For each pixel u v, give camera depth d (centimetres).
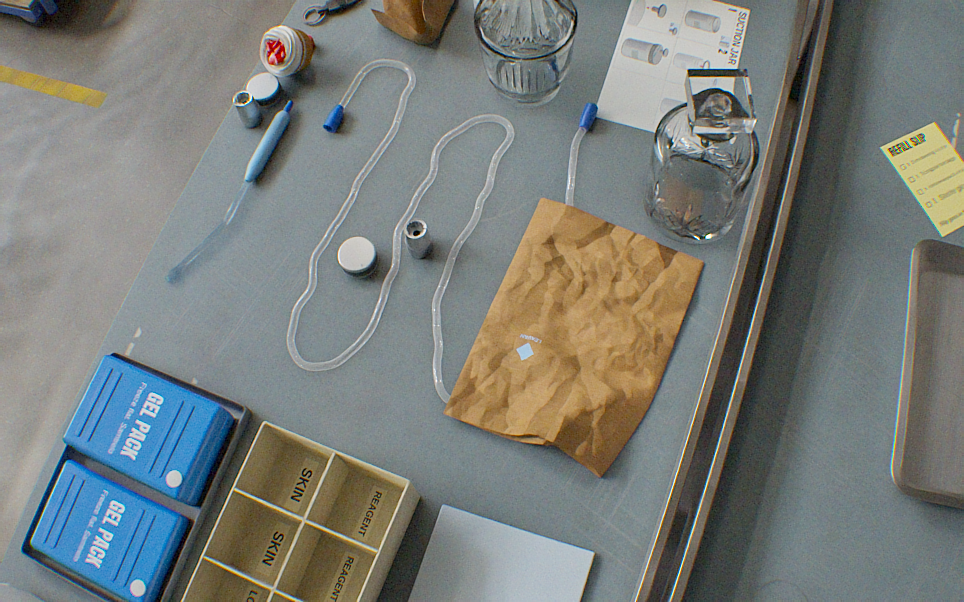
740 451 90.6
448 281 100.1
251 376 96.7
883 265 98.2
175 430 88.5
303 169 107.2
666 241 100.8
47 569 86.7
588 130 107.3
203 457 88.4
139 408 89.6
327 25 116.3
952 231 99.5
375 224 103.5
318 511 85.7
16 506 178.4
